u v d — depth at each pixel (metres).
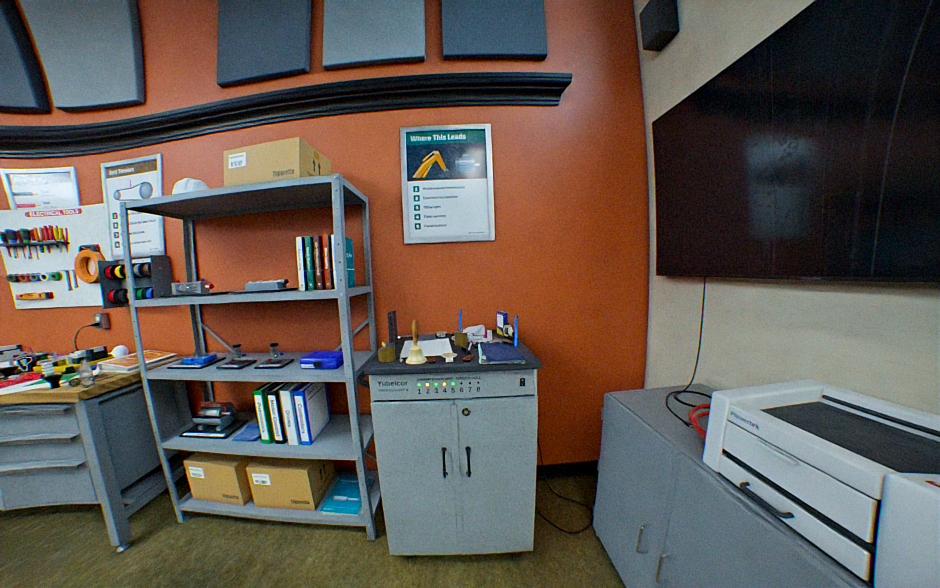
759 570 0.484
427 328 1.614
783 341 0.842
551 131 1.507
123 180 1.500
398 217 1.551
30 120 1.462
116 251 1.546
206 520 1.327
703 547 0.621
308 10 1.385
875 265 0.563
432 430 1.036
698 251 1.122
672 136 1.204
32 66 1.409
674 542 0.723
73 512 1.326
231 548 1.179
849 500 0.382
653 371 1.572
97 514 1.310
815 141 0.655
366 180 1.529
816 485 0.420
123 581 1.003
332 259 1.315
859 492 0.374
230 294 1.292
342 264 1.159
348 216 1.548
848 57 0.589
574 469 1.708
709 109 0.981
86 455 1.064
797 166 0.704
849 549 0.385
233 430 1.392
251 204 1.435
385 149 1.512
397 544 1.090
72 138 1.419
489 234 1.551
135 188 1.507
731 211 0.946
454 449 1.040
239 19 1.372
